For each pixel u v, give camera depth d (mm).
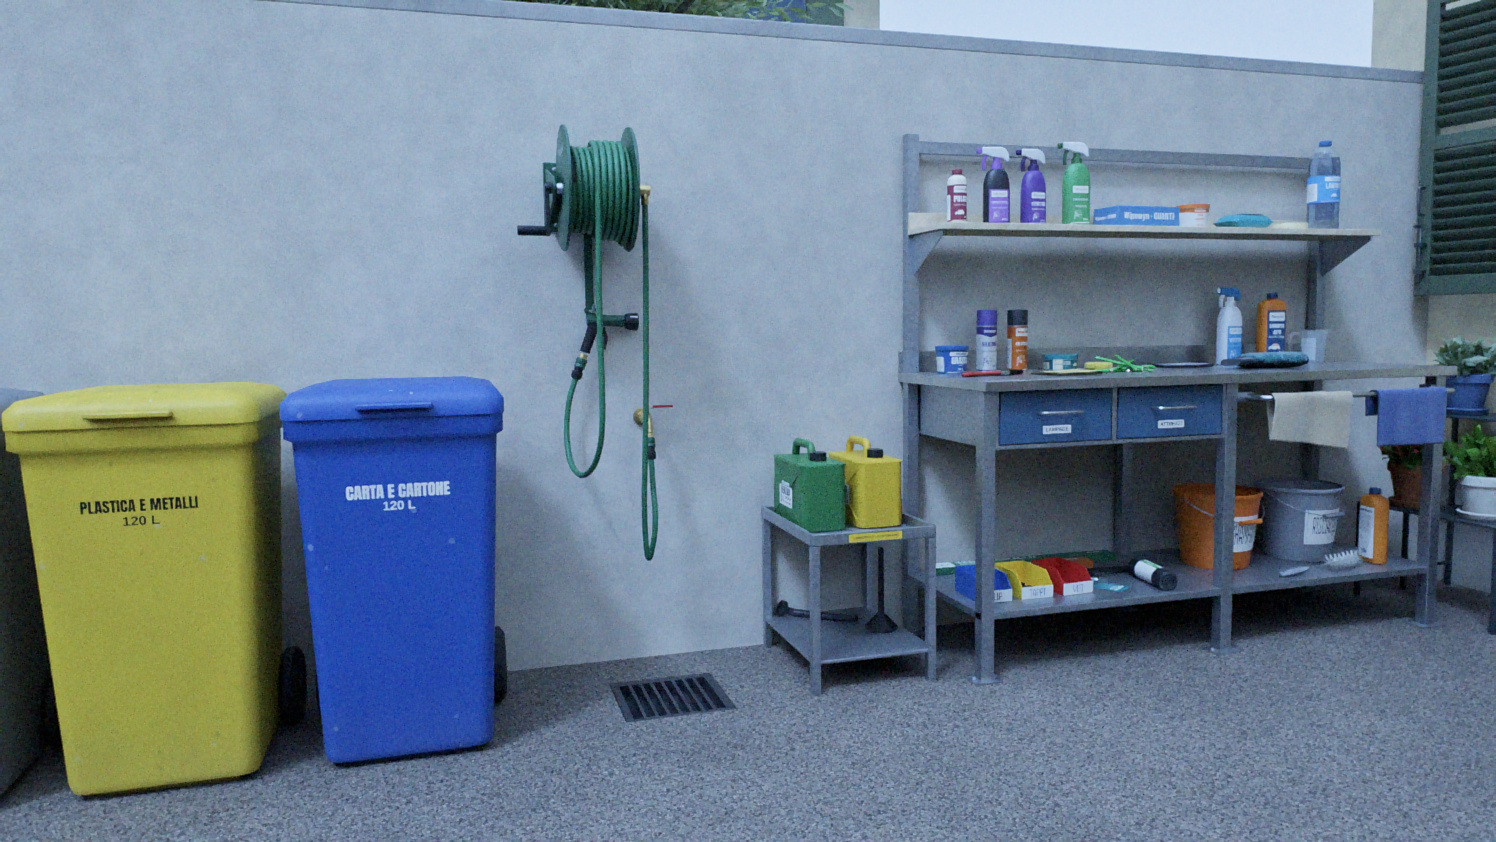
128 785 2203
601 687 2850
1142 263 3512
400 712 2346
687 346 3074
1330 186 3468
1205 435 3003
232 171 2684
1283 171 3652
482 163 2863
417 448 2273
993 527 2817
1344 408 3017
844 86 3152
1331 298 3759
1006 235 3249
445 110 2824
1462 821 2029
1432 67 3702
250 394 2198
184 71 2634
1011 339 3223
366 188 2781
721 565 3160
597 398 3008
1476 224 3612
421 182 2821
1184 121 3516
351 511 2252
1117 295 3494
